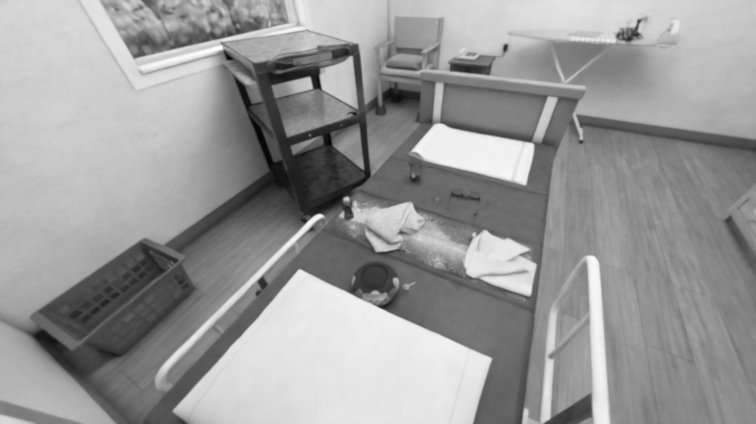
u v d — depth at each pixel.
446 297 0.919
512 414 0.677
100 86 1.266
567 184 2.218
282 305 0.809
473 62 2.804
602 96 2.781
